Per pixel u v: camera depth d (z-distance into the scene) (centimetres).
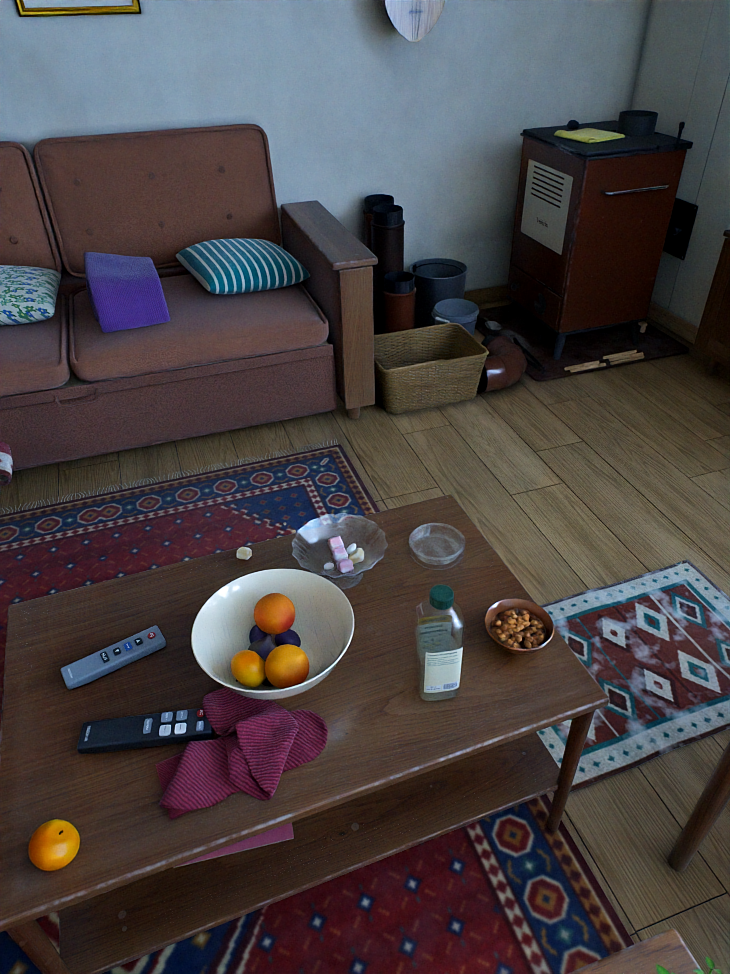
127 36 235.5
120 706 107.0
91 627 119.9
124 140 243.5
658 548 198.0
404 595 124.6
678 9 273.5
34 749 101.5
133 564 195.1
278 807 93.9
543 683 109.1
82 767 99.1
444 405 263.3
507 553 197.3
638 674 163.1
